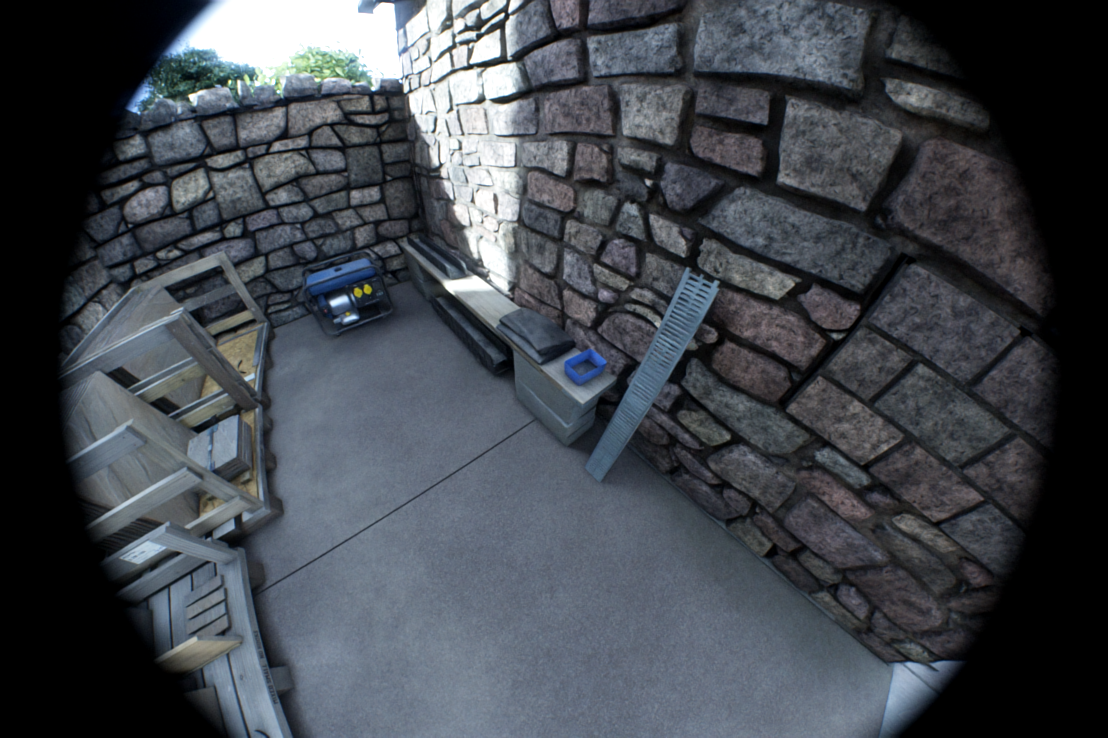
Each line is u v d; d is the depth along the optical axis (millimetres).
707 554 990
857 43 238
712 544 1021
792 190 473
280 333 1795
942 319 325
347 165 1629
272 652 535
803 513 748
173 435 736
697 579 916
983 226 221
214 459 760
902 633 506
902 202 318
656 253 821
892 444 470
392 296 2296
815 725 464
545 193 1026
